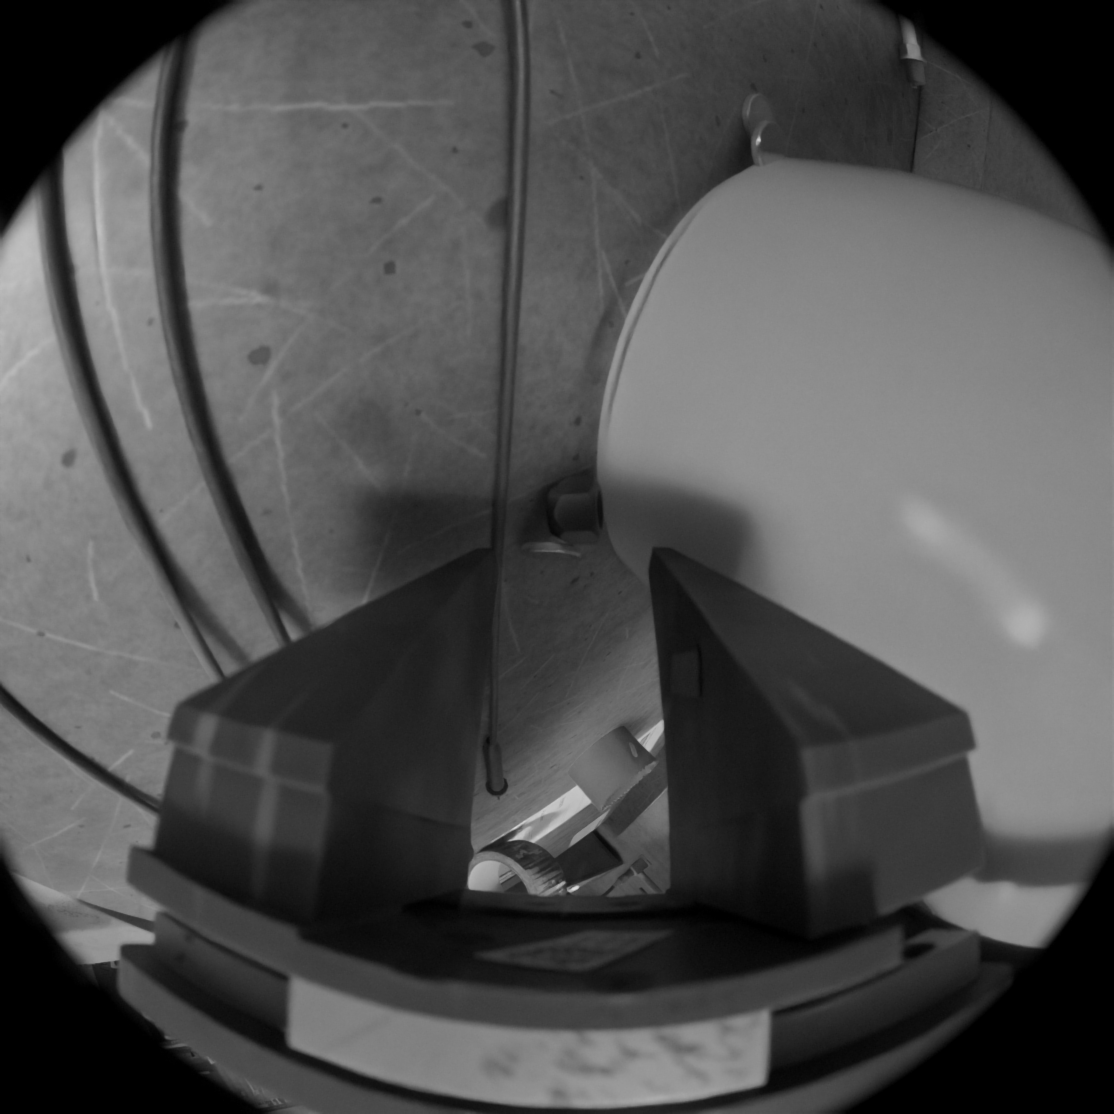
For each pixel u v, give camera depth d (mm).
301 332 69
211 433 67
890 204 60
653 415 111
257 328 62
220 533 79
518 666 198
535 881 363
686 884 64
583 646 231
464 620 89
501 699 208
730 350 89
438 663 71
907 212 57
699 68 69
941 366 54
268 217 51
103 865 85
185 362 54
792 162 87
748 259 83
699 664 69
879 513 67
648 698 405
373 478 99
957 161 134
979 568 51
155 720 86
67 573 54
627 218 95
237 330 60
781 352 79
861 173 70
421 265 75
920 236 55
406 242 70
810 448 77
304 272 62
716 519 103
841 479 73
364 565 112
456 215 72
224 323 57
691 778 70
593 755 374
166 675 84
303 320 67
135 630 72
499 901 65
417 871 52
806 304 74
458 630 84
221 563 83
